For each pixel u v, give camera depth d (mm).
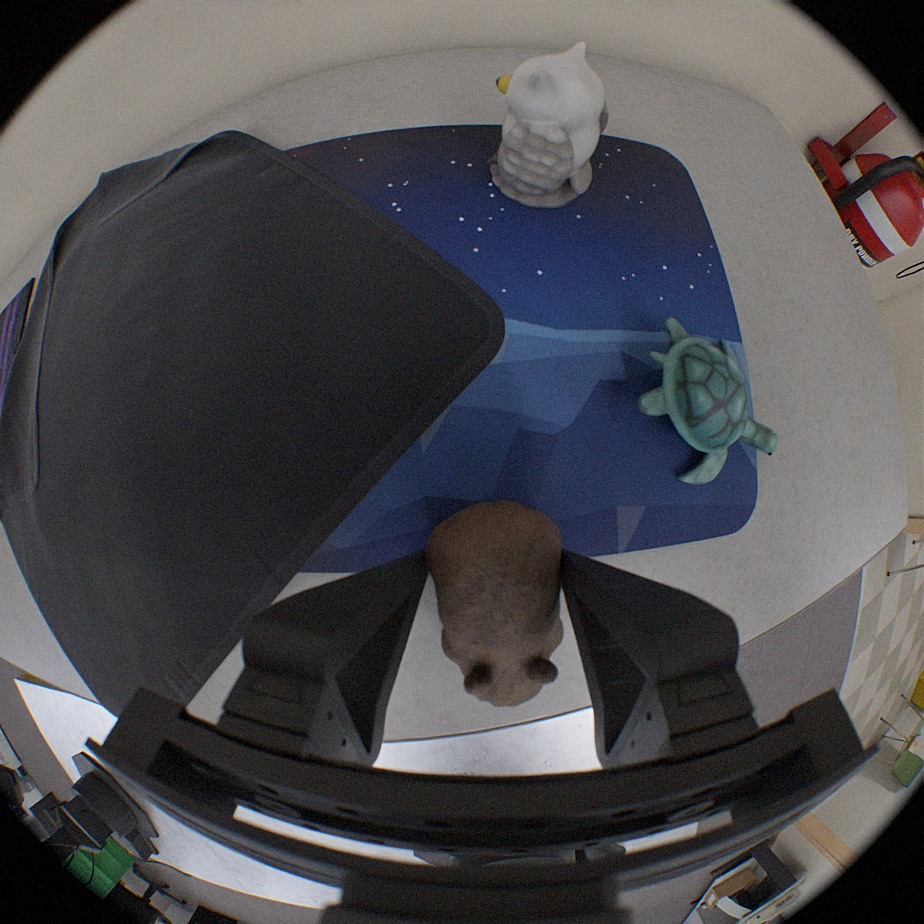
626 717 84
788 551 161
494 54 167
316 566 156
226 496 155
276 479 156
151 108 134
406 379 157
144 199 160
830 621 1033
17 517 156
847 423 163
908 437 732
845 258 166
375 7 123
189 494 155
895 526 162
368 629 88
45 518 154
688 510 158
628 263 160
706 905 825
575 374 159
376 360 157
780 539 161
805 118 167
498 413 158
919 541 976
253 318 157
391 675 104
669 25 122
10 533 157
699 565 160
